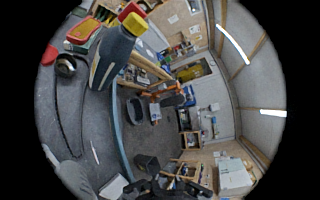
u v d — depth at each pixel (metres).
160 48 1.783
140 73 1.099
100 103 0.187
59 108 0.072
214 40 1.841
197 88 2.855
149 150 1.292
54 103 0.056
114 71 0.127
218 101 2.321
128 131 1.065
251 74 0.799
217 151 1.660
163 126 1.947
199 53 2.741
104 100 0.201
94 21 0.113
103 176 0.107
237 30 0.552
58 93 0.072
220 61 2.196
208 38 1.814
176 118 2.848
